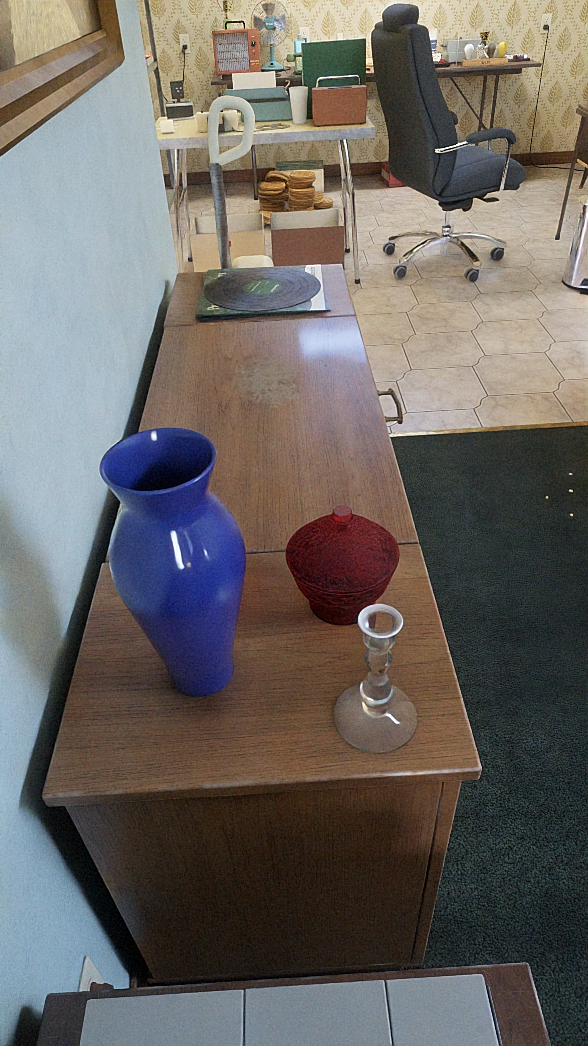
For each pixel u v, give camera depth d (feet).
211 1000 1.884
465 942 3.964
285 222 12.979
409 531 3.302
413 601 2.944
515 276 11.954
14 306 2.614
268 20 15.161
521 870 4.260
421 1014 1.839
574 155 12.380
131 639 2.846
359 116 10.474
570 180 12.644
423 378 9.234
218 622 2.294
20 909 2.343
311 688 2.616
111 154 4.369
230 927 3.204
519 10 15.862
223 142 10.406
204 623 2.246
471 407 8.595
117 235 4.399
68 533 3.083
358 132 10.400
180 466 2.223
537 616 5.869
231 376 4.618
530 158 17.646
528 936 3.974
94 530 3.491
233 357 4.839
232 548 2.192
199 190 17.431
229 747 2.434
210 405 4.327
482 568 6.352
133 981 3.626
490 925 4.028
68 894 2.809
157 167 6.115
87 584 3.318
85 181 3.719
